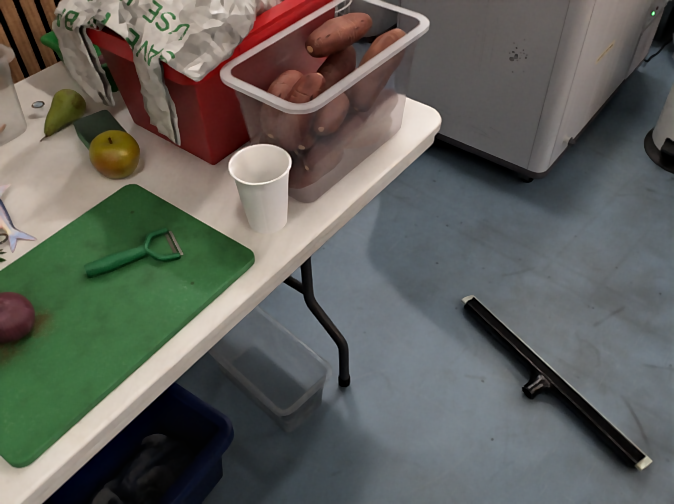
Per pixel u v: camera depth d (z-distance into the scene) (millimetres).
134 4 894
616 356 1647
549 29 1689
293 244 928
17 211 993
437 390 1591
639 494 1399
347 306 1784
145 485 1359
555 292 1800
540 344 1679
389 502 1401
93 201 1005
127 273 881
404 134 1107
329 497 1412
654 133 2238
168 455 1408
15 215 987
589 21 1648
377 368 1640
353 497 1410
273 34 963
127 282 869
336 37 965
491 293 1803
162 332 809
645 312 1743
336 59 1022
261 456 1482
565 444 1484
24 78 1344
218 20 879
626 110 2402
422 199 2085
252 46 938
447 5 1841
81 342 802
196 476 1231
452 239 1955
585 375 1611
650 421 1519
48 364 780
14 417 731
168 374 793
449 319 1743
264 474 1452
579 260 1882
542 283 1824
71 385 758
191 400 1341
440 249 1927
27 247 938
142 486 1356
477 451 1477
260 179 949
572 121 1995
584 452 1469
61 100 1113
